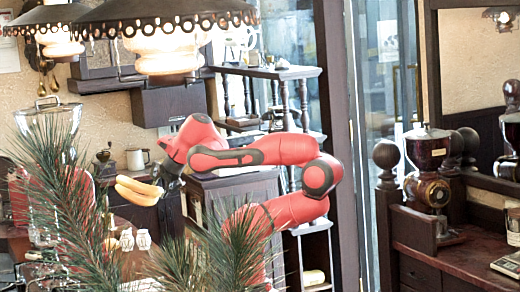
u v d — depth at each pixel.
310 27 5.181
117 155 5.339
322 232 4.493
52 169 1.076
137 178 5.093
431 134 2.997
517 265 2.668
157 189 2.799
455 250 2.969
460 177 3.253
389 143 3.112
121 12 1.643
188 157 2.601
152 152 5.435
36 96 5.082
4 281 3.482
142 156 5.296
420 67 3.463
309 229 4.357
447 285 2.885
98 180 5.066
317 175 2.458
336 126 4.311
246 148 2.561
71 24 1.728
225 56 4.990
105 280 1.160
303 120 4.294
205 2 1.673
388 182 3.136
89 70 4.868
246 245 1.200
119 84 4.930
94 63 4.883
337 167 2.535
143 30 1.606
